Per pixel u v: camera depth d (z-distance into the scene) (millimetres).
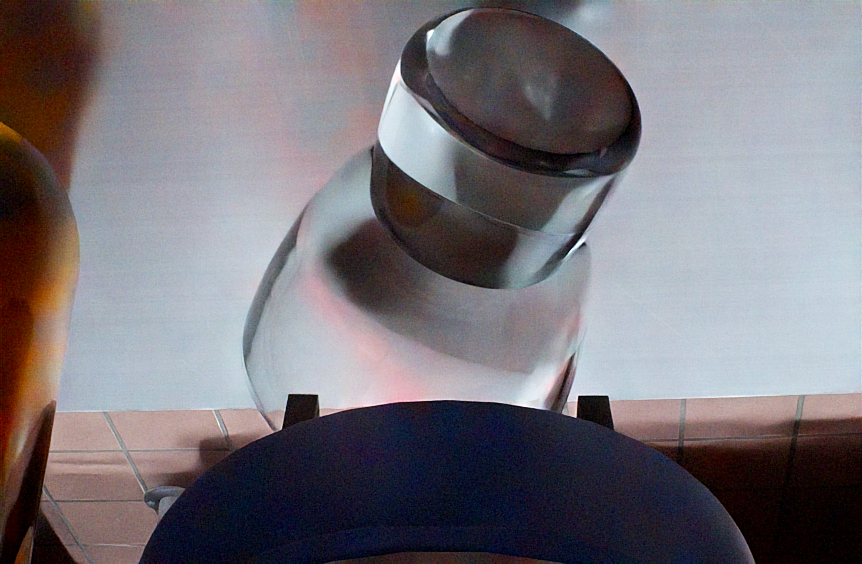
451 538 139
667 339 363
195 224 333
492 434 181
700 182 316
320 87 297
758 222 326
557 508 169
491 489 170
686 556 169
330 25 284
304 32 285
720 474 2317
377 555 138
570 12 279
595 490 174
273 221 332
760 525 2449
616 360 371
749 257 336
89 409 398
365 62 291
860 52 284
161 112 304
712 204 322
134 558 2623
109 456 2336
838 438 2223
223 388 387
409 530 140
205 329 366
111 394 391
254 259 343
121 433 2278
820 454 2261
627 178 316
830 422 2187
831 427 2198
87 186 324
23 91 301
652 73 291
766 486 2344
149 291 354
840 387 377
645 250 335
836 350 364
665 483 182
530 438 181
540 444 180
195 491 188
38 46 290
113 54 292
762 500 2381
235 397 390
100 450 2322
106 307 360
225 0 279
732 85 293
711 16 278
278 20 283
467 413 186
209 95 300
